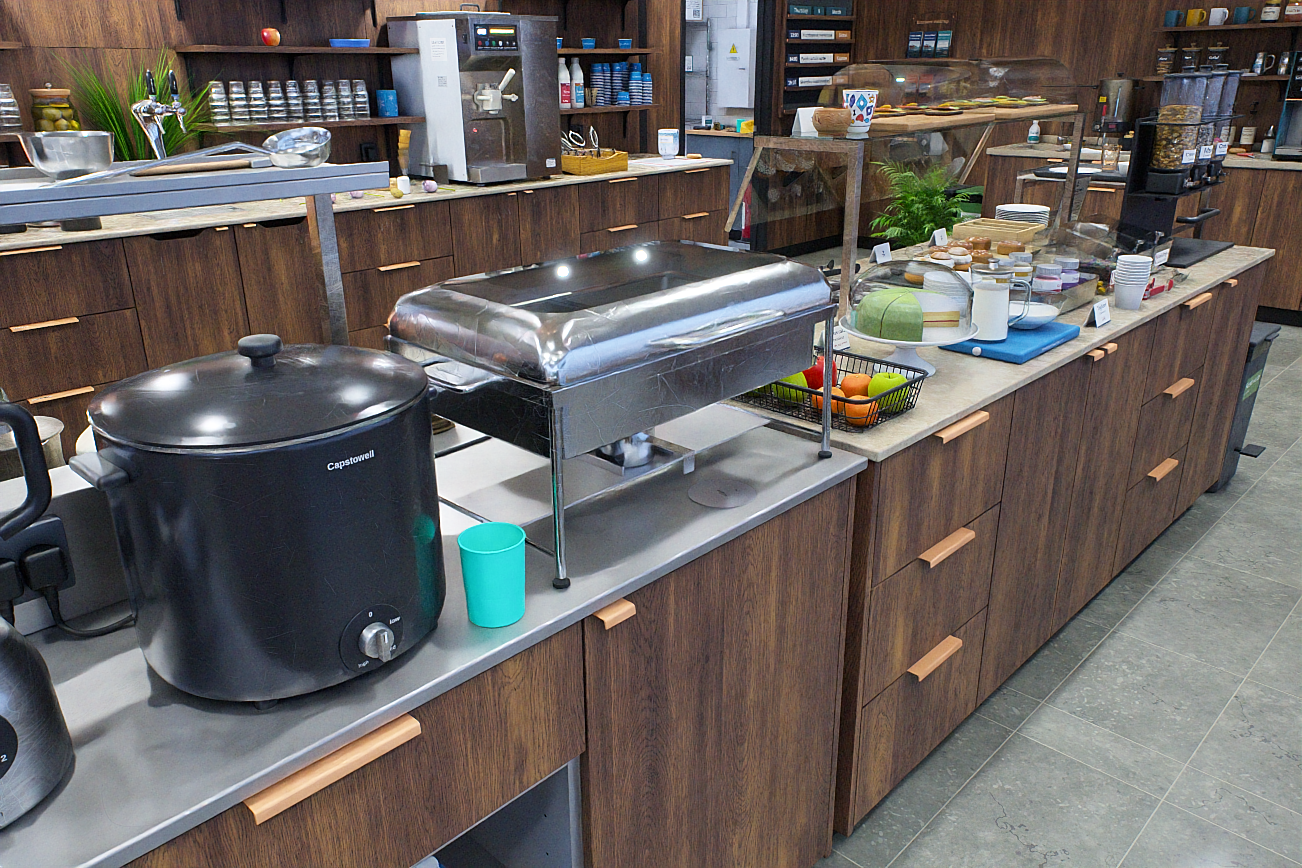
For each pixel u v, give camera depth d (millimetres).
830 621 1634
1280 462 3847
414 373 1049
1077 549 2493
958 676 2110
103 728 953
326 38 4683
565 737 1206
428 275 4523
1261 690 2489
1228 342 3069
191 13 4242
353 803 990
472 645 1075
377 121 4657
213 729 948
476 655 1057
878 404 1663
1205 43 6133
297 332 4126
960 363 2043
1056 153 6290
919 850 1991
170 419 901
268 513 899
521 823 1373
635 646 1265
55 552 1066
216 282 3837
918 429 1685
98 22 4007
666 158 5881
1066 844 2008
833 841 2013
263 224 4490
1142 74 6408
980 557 2042
